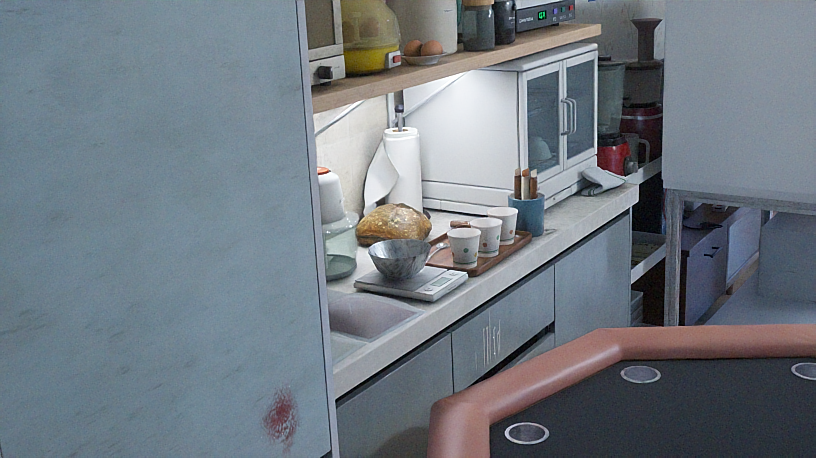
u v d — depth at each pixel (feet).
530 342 8.302
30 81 3.532
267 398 4.834
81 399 3.894
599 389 6.716
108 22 3.781
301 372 5.031
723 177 9.809
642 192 11.922
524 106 8.059
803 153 9.317
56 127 3.646
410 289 6.737
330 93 6.009
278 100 4.637
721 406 6.396
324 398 5.219
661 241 11.501
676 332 7.176
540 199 7.898
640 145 10.690
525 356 7.939
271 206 4.687
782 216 12.357
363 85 6.269
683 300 12.014
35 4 3.510
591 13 11.954
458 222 8.293
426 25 7.322
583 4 11.737
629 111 10.671
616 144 9.965
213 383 4.505
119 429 4.074
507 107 8.129
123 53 3.858
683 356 7.085
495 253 7.507
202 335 4.409
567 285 8.447
